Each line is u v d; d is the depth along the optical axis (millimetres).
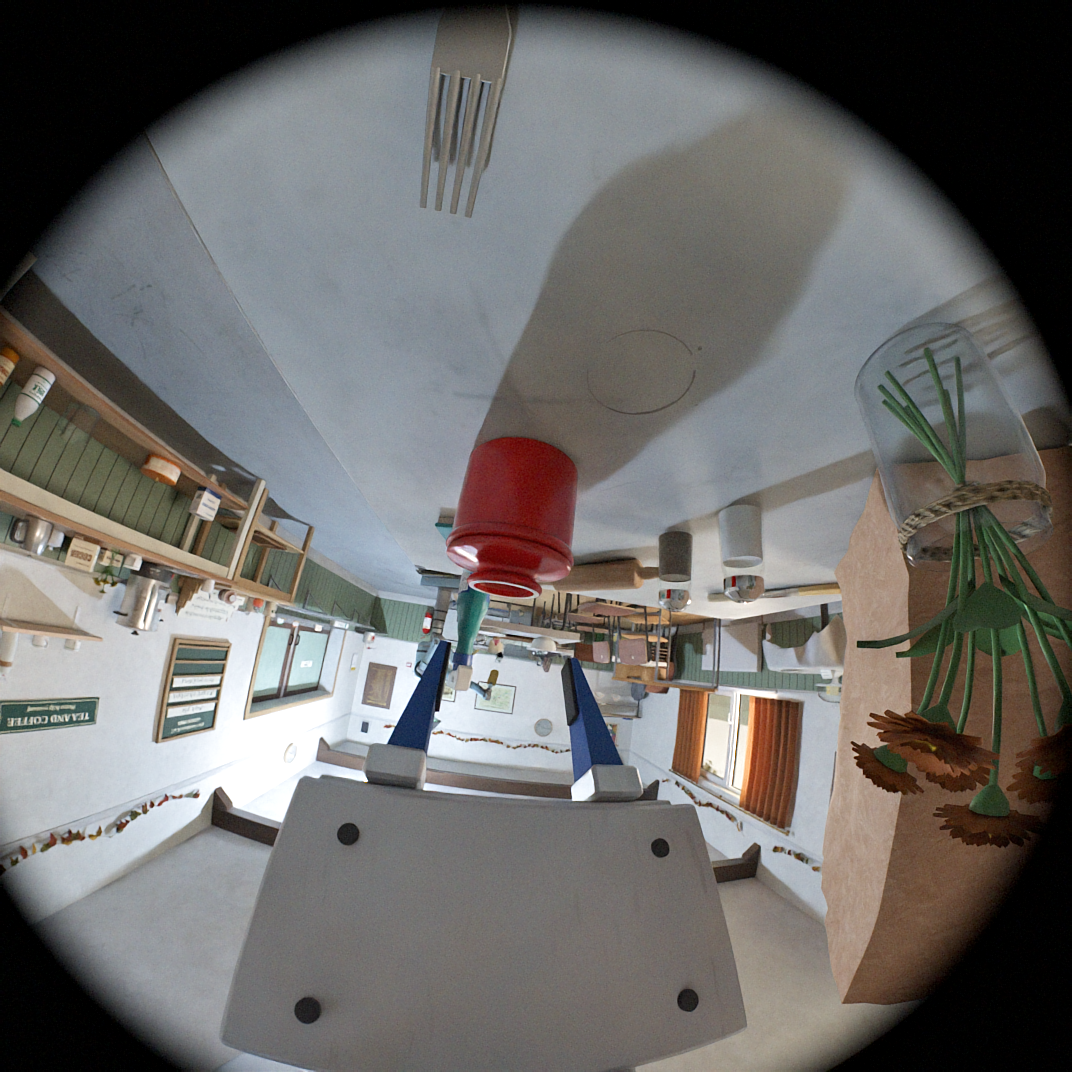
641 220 84
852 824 177
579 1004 51
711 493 248
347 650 5118
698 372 144
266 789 3064
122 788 1347
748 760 3071
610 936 65
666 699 5101
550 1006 50
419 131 61
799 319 100
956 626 66
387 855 73
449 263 111
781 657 1990
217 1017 687
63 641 1040
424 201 81
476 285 120
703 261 92
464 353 159
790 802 2442
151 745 1626
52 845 768
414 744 107
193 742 2034
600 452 226
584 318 129
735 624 3821
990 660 100
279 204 80
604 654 2794
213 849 1874
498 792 4465
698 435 188
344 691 5188
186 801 1904
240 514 2344
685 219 79
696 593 541
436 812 85
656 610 4165
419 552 553
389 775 95
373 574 4645
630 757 5836
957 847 82
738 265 89
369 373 178
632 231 88
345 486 1922
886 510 161
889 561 169
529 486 213
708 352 131
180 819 1815
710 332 121
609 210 83
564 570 235
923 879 87
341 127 56
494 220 92
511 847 81
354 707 5617
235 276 109
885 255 60
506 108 54
